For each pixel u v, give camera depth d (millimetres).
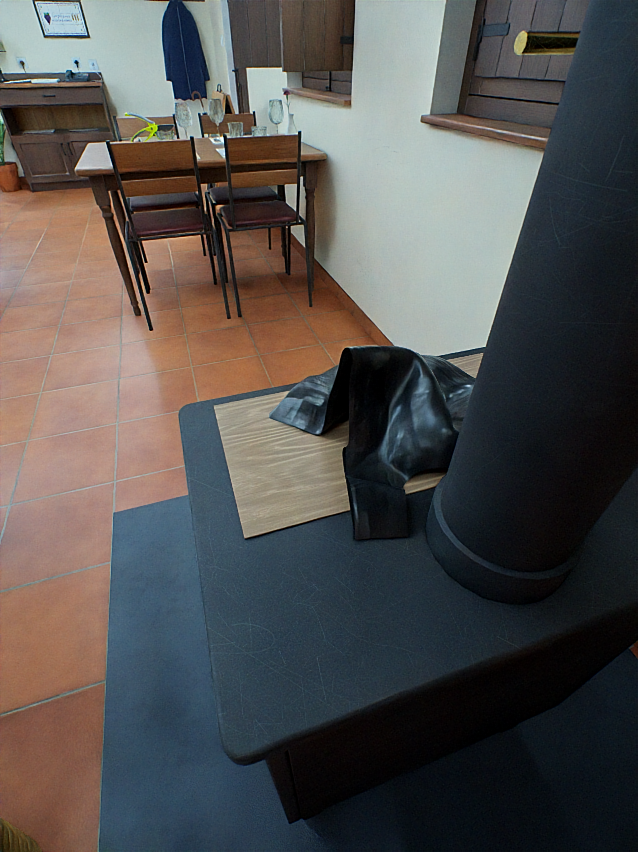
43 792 848
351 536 436
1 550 1267
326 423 534
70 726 932
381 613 376
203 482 493
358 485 454
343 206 2225
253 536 436
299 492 479
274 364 2029
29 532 1315
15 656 1042
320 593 390
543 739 906
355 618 372
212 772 866
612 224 193
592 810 820
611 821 808
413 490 480
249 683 334
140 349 2140
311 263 2531
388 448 504
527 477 293
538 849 780
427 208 1515
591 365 229
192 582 1181
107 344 2179
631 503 467
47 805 833
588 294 213
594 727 921
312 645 355
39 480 1477
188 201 2498
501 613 375
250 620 372
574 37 235
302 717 317
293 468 507
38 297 2613
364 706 322
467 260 1366
